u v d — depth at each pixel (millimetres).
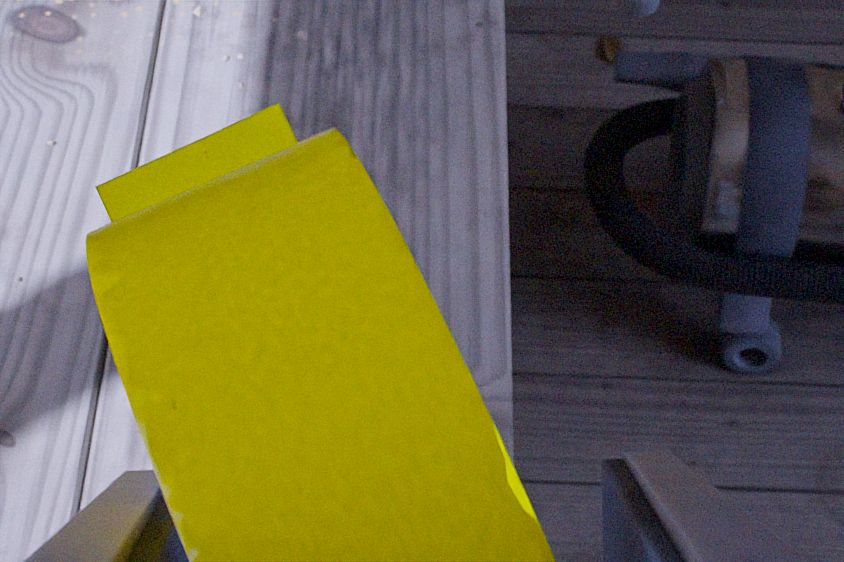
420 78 588
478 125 574
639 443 1560
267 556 116
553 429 1567
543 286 1676
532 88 1854
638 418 1578
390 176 558
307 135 568
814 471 1547
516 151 1792
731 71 1501
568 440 1560
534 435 1562
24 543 466
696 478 134
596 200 1538
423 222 545
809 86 1487
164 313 125
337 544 116
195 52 592
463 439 117
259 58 591
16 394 497
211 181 143
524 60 1881
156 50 596
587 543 1491
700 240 1493
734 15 1942
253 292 125
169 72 585
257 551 116
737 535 115
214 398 120
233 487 117
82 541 120
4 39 593
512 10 1934
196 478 118
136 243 134
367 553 116
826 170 1457
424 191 554
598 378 1607
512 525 117
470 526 116
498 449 117
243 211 133
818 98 1477
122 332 125
